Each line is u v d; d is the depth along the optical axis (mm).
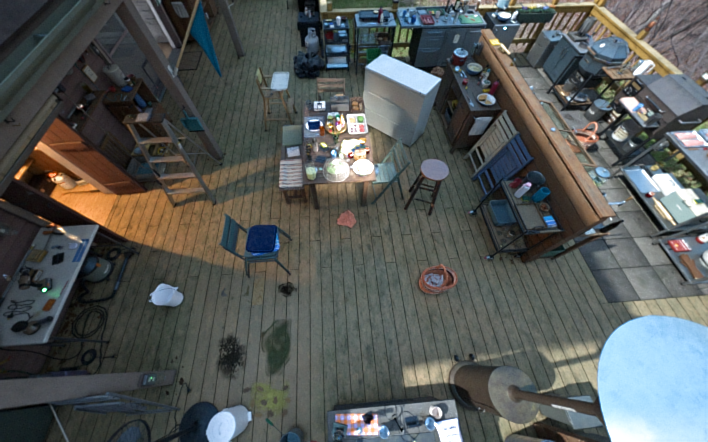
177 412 2589
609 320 3049
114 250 3429
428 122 4702
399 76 3712
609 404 924
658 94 3516
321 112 3702
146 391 2674
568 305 3129
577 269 3353
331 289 3203
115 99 3716
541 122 2894
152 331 2953
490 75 3780
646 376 937
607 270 3351
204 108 4845
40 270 2505
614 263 3398
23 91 1452
